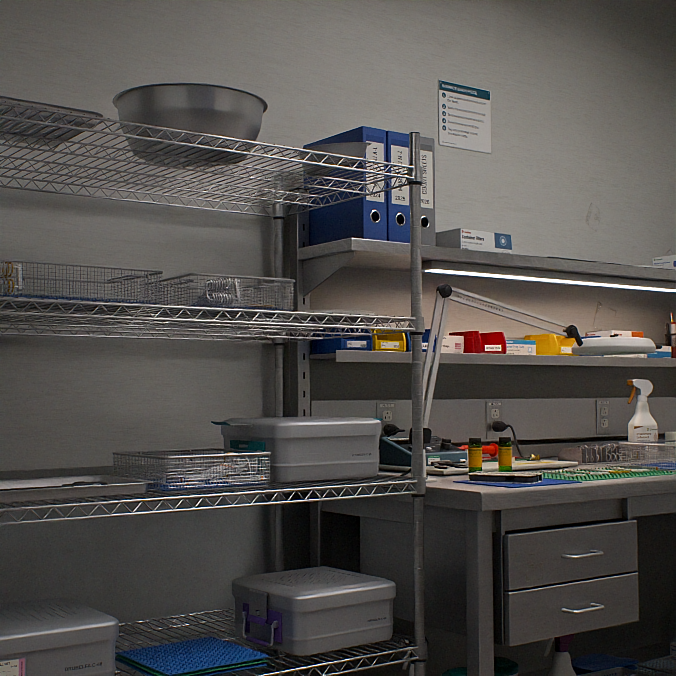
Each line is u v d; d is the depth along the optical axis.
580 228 3.644
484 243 2.964
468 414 3.176
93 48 2.626
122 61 2.671
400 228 2.763
